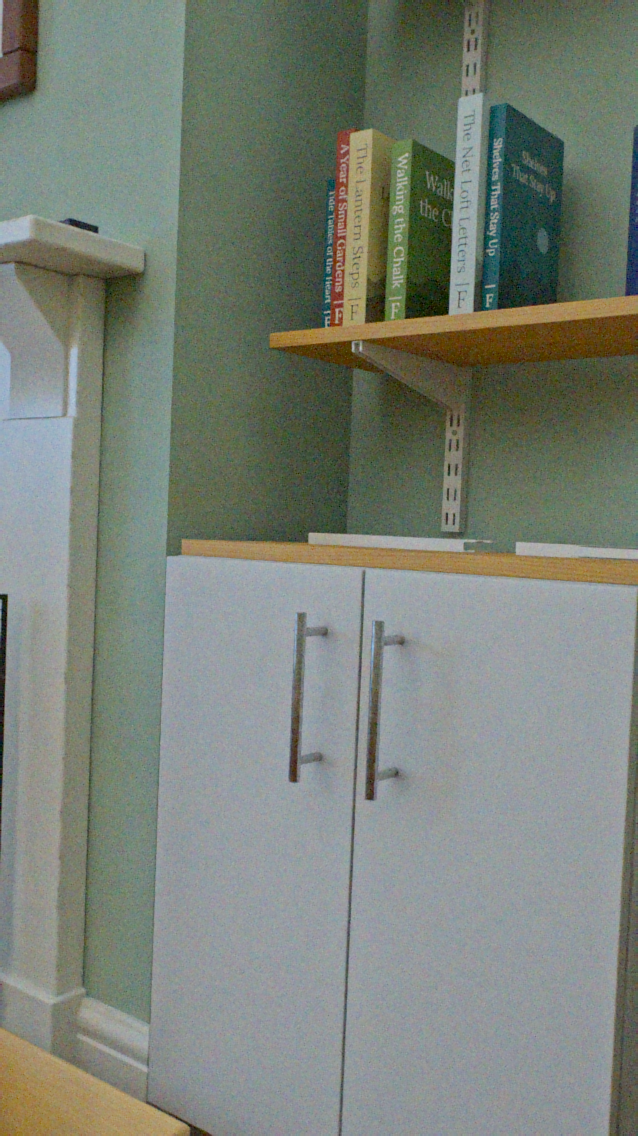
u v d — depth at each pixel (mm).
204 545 1228
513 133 1175
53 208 1391
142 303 1289
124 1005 1316
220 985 1189
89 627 1337
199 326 1288
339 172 1293
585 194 1312
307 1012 1113
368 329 1221
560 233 1333
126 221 1306
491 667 978
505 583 968
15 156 1440
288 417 1426
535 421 1356
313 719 1106
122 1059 1293
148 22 1280
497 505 1390
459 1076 1001
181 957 1227
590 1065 921
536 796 951
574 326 1099
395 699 1043
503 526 1384
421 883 1026
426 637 1021
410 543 1222
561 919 937
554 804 940
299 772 1069
